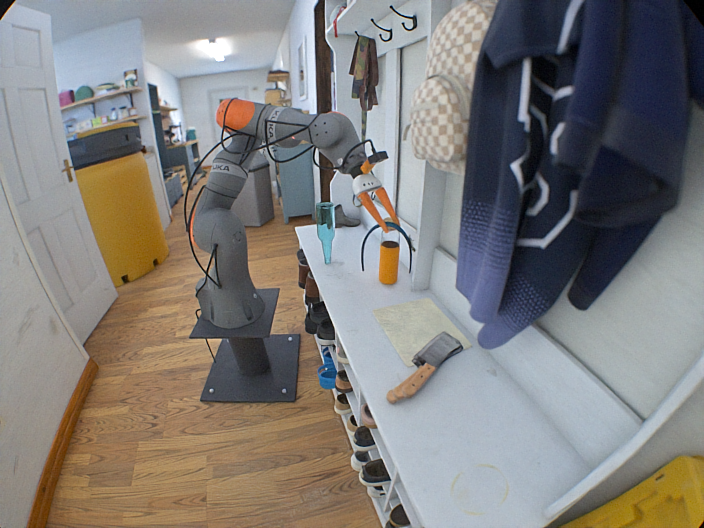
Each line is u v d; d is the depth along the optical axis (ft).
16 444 1.851
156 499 2.432
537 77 1.177
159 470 2.759
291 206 9.819
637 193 0.859
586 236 1.262
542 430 1.668
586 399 1.430
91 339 4.709
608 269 1.160
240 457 3.068
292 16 9.158
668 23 0.423
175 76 17.991
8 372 2.076
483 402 1.945
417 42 2.590
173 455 2.971
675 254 0.924
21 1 2.869
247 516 2.443
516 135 1.182
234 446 3.194
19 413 2.069
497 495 1.335
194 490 2.621
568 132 0.816
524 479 1.390
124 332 4.976
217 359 4.459
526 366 1.957
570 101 0.793
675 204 0.639
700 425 0.754
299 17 7.960
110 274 6.272
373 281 3.478
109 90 7.176
